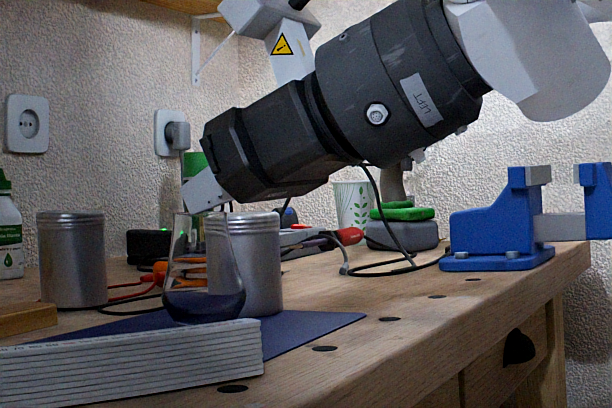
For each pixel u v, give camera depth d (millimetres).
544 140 1435
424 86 465
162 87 1358
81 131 1149
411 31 468
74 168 1125
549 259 1070
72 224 690
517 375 1056
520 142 1445
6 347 373
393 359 543
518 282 886
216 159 463
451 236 1033
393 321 665
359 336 603
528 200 1016
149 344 425
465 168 1464
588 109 1423
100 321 638
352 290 846
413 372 575
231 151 462
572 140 1423
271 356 527
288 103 476
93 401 393
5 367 361
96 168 1174
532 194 1035
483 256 1014
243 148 464
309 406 425
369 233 1281
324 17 1567
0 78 995
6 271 861
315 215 1524
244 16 487
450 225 1035
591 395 1361
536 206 1051
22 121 1029
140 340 421
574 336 1381
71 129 1127
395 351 553
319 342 581
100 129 1192
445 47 473
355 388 482
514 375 1042
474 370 884
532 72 483
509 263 965
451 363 654
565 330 1386
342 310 722
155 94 1337
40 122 1054
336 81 472
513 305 856
